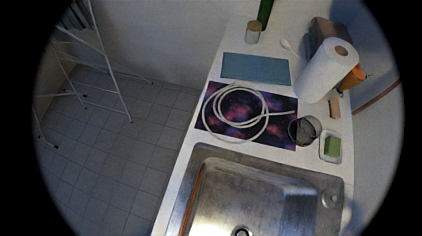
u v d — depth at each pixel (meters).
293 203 0.623
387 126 0.423
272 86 0.667
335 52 0.447
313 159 0.544
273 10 0.791
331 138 0.531
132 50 1.396
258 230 0.652
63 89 1.693
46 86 1.542
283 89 0.662
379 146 0.440
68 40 1.459
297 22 0.810
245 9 0.829
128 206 1.250
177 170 0.528
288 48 0.733
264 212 0.682
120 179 1.338
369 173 0.452
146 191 1.305
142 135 1.507
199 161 0.538
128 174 1.358
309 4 0.706
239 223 0.665
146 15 1.015
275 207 0.691
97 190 1.292
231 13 0.871
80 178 1.326
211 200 0.703
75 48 1.574
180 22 1.011
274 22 0.843
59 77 1.693
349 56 0.443
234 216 0.676
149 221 1.210
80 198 1.254
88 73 1.819
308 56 0.713
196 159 0.541
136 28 1.142
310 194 0.531
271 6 0.775
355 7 0.629
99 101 1.658
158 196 1.293
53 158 1.389
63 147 1.439
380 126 0.454
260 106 0.624
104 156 1.417
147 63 1.526
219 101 0.622
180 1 0.874
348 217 0.461
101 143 1.467
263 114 0.591
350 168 0.529
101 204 1.246
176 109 1.622
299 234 0.510
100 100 1.662
